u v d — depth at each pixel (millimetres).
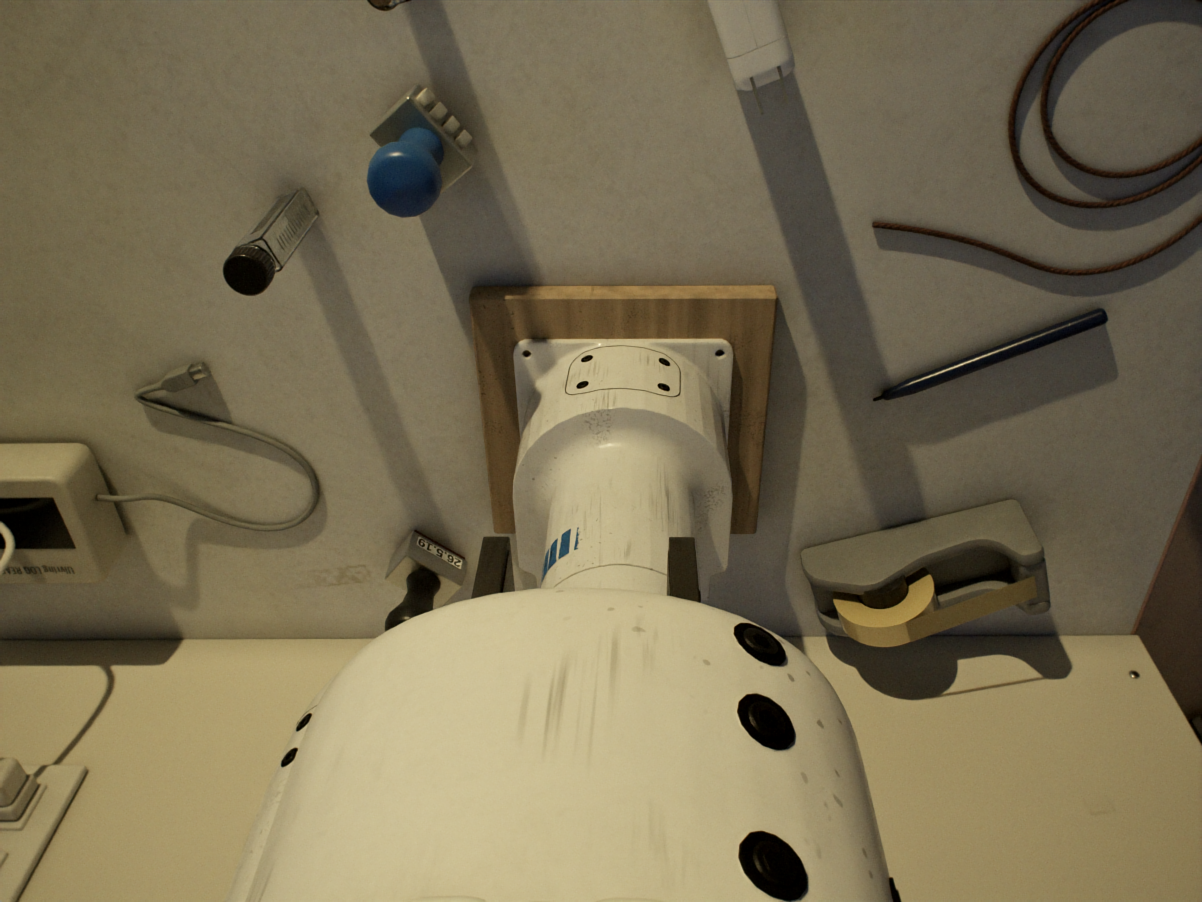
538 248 559
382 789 102
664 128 518
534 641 115
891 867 579
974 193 535
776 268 563
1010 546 621
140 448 646
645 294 559
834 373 602
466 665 114
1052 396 609
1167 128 513
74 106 517
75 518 624
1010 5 480
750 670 117
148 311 587
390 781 103
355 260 565
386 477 656
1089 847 586
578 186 537
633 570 441
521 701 108
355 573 707
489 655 114
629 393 523
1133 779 624
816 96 507
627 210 544
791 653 126
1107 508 659
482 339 575
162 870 590
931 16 484
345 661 725
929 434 627
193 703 696
